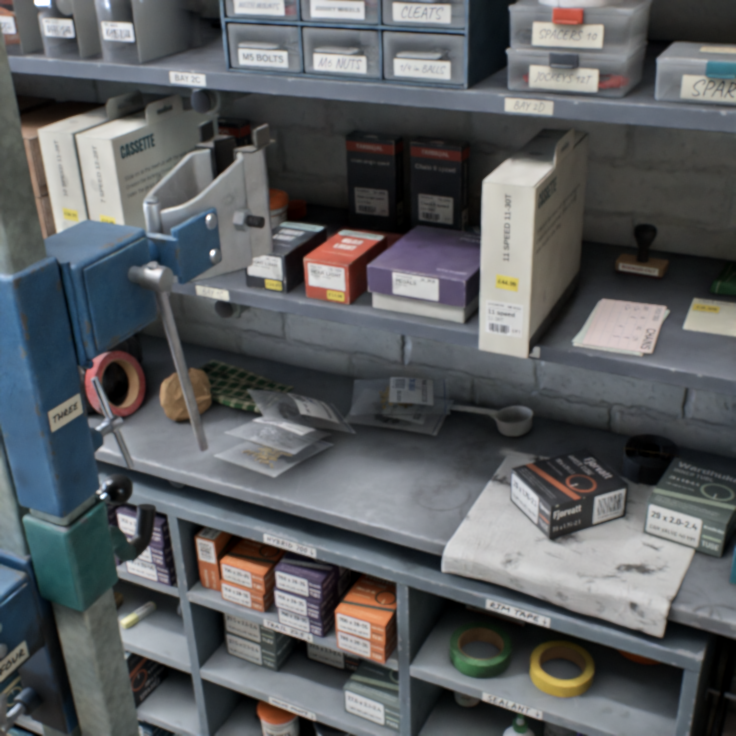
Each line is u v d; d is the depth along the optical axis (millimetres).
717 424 1451
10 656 868
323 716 1575
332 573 1467
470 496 1393
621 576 1232
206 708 1716
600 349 1117
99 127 1279
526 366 1554
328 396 1655
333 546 1409
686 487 1302
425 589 1350
